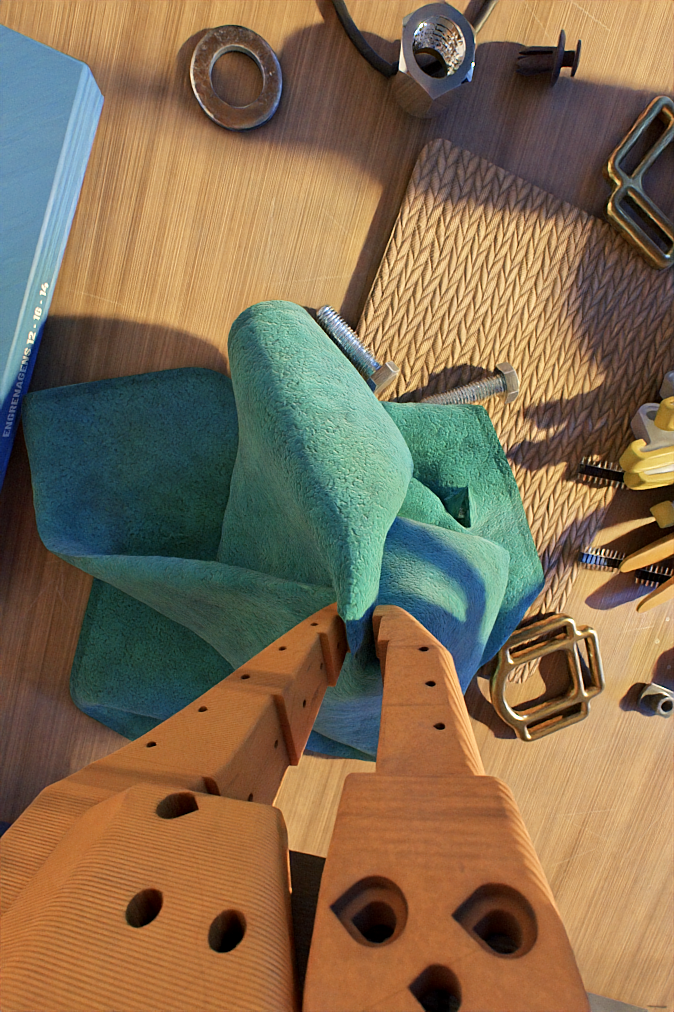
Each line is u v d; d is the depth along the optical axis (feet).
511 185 0.614
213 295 0.607
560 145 0.627
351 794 0.181
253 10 0.562
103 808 0.195
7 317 0.525
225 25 0.553
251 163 0.588
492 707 0.753
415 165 0.606
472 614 0.496
